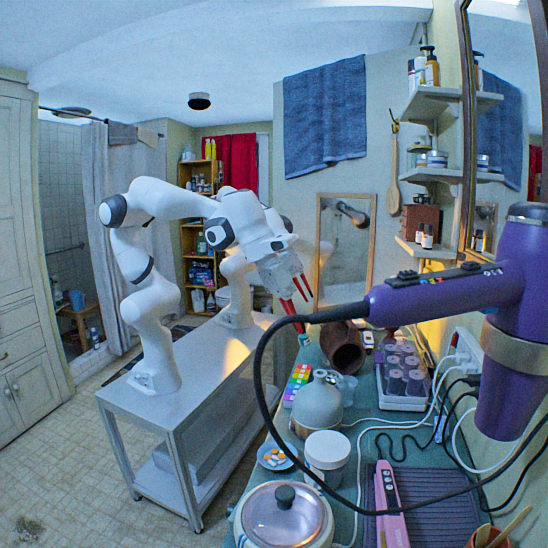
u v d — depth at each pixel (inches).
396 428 24.81
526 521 10.96
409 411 26.96
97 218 82.28
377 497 17.18
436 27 32.08
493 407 9.98
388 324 8.24
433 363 36.96
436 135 38.22
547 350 7.97
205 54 59.31
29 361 59.40
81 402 70.89
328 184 59.45
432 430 23.96
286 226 49.65
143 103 90.49
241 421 58.63
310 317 8.35
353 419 26.52
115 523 39.02
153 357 39.48
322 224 61.99
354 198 55.61
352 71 49.82
